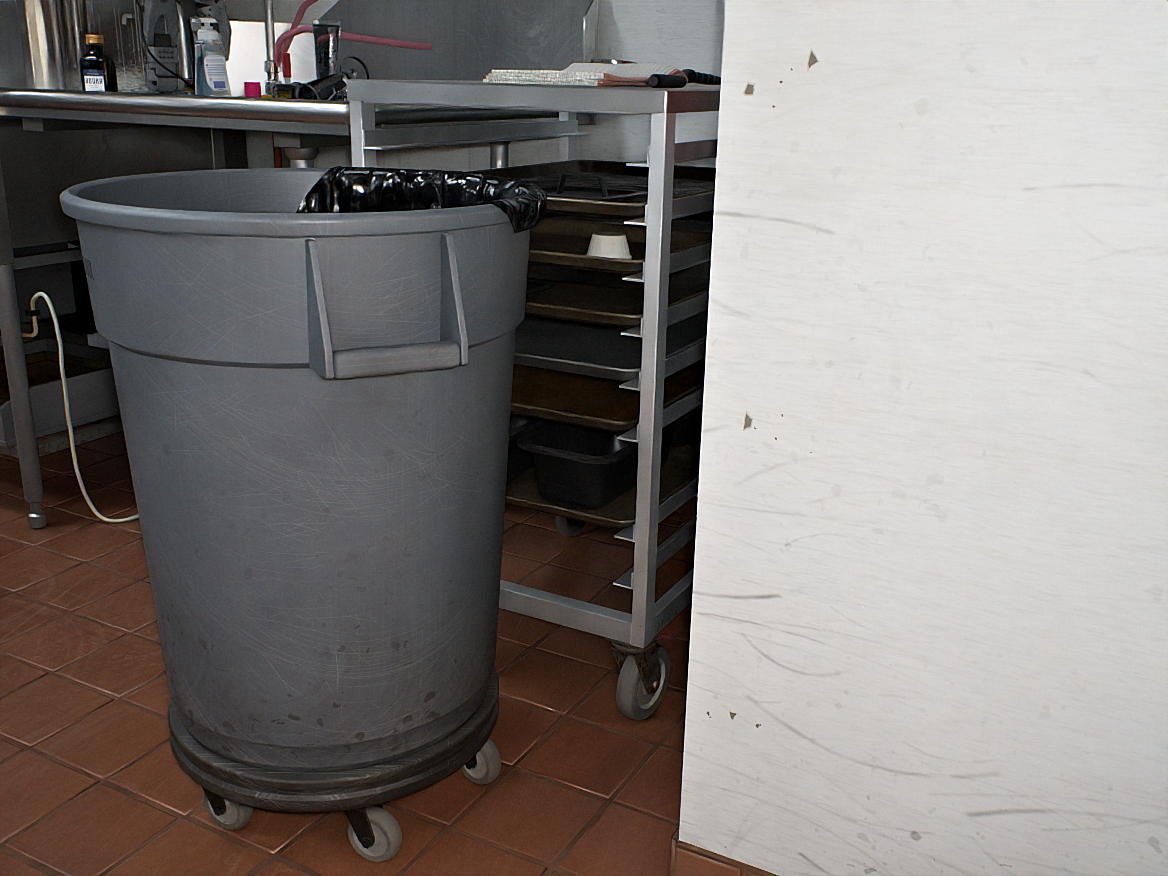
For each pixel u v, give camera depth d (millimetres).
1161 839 1039
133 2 2734
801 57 1009
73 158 2376
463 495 1349
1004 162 952
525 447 1709
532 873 1439
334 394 1206
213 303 1153
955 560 1063
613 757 1688
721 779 1258
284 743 1358
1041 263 958
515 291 1340
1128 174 910
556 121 2158
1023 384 991
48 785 1592
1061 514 1005
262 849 1475
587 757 1687
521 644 2019
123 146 2480
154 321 1185
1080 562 1008
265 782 1375
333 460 1233
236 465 1230
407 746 1413
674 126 1470
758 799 1241
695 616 1218
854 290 1041
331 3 2702
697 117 2341
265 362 1173
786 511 1133
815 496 1114
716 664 1221
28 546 2378
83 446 2999
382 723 1375
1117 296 937
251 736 1363
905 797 1154
